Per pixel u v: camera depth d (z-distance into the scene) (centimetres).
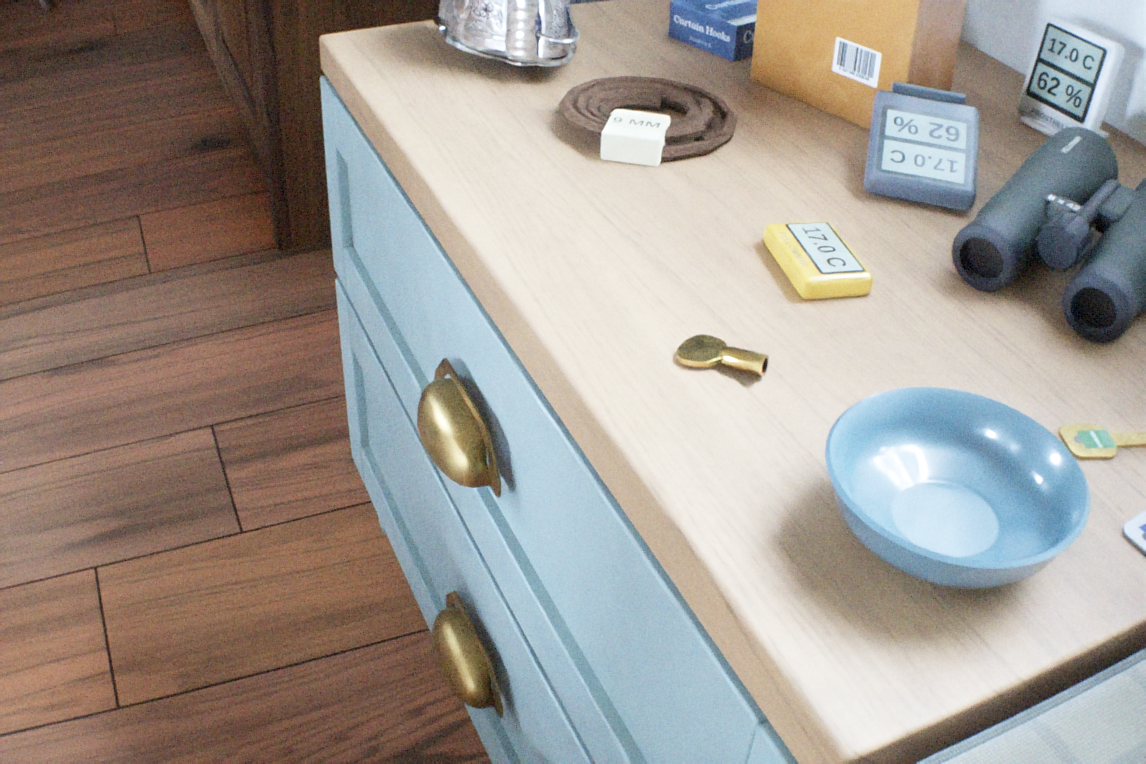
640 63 83.9
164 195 179.0
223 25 184.1
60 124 203.6
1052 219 57.3
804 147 72.6
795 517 44.3
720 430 48.6
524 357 56.6
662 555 45.7
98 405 133.9
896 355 53.6
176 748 94.6
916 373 52.5
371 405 101.8
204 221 171.8
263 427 131.6
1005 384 52.0
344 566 114.0
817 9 74.5
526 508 64.3
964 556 41.5
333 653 104.7
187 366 140.9
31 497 119.9
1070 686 39.9
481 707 77.4
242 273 159.4
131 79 221.8
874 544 39.8
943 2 70.3
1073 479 41.7
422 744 96.7
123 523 117.4
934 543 42.0
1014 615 40.1
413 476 91.2
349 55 84.3
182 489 122.3
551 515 60.3
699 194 66.5
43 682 99.2
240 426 131.6
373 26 151.4
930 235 63.6
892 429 45.8
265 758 94.5
